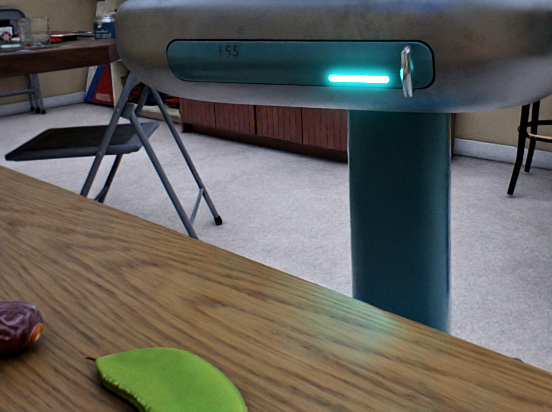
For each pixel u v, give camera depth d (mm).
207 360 213
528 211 2159
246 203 2320
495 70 419
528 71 422
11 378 206
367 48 436
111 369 201
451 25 416
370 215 805
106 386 198
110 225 343
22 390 199
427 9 421
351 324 234
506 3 413
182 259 296
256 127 3135
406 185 779
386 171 786
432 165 771
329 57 447
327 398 191
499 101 445
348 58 442
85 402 193
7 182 430
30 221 353
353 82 452
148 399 184
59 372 209
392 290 808
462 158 2862
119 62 4218
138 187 2552
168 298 258
